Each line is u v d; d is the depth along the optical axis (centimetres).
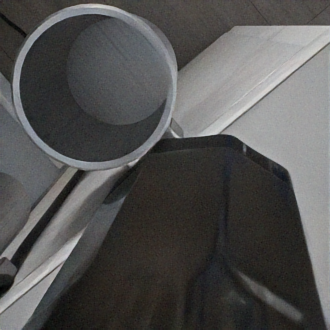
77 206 48.0
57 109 40.7
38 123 35.3
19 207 45.6
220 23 115.4
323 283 33.3
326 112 31.8
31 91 36.0
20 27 116.4
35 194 94.9
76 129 40.8
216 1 114.7
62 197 57.2
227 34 96.8
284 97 31.7
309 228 32.8
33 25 116.3
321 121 31.8
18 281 37.4
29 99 35.3
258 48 49.5
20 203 46.1
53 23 32.8
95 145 38.6
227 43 79.9
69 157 34.1
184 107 52.3
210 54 85.9
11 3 115.7
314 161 32.2
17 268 41.2
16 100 33.6
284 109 31.8
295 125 31.9
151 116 45.3
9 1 115.6
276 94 31.7
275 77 32.4
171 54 40.1
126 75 46.3
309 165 32.2
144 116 46.8
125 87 46.5
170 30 115.8
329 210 32.6
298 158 32.2
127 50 46.0
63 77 45.3
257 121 31.9
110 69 46.3
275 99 31.7
